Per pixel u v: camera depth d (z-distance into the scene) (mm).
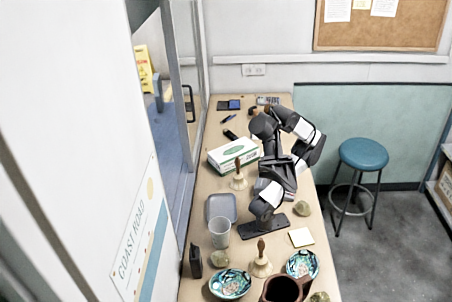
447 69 1930
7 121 290
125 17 606
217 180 1451
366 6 1722
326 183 2567
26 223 287
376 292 1900
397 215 2381
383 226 2308
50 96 364
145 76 4155
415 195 2532
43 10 343
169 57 1211
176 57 1137
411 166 2427
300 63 1971
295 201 1322
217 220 1145
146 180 730
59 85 383
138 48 4019
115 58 561
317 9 1745
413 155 2361
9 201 265
